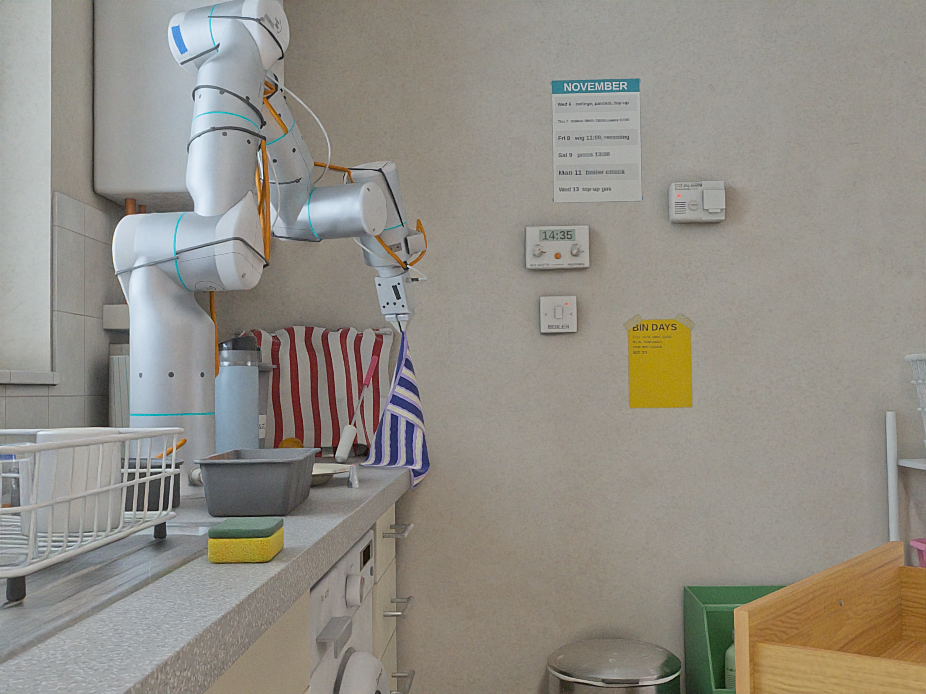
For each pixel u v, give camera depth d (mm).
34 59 1782
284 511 1224
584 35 2447
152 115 1947
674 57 2436
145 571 837
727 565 2380
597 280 2421
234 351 1833
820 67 2419
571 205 2432
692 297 2410
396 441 2052
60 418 1780
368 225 1851
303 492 1358
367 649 1694
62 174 1820
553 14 2453
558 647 2389
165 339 1467
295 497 1279
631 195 2425
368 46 2470
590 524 2398
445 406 2425
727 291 2407
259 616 777
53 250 1776
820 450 2382
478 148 2447
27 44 1783
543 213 2434
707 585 2380
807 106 2417
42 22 1784
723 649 2342
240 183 1519
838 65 2418
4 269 1768
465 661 2397
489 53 2456
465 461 2417
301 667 1116
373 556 1757
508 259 2433
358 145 2460
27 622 653
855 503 2373
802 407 2388
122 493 933
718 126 2424
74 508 938
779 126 2418
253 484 1218
